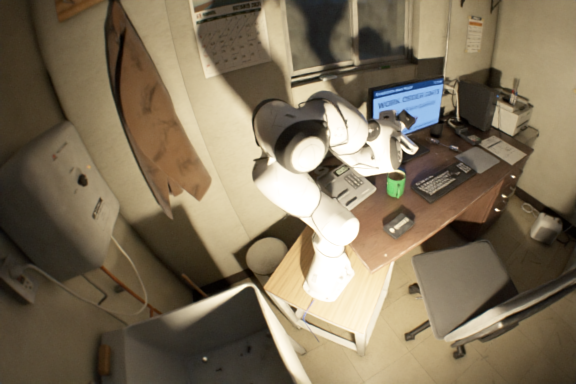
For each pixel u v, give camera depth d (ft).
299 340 3.645
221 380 1.758
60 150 0.944
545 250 4.655
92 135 1.910
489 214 4.566
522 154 4.102
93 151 1.989
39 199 0.678
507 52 5.145
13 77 0.646
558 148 4.749
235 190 3.593
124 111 1.700
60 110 1.472
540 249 4.714
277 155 1.324
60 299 0.862
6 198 0.464
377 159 2.419
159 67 2.143
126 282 2.036
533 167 5.606
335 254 2.522
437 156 4.172
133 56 1.650
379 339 3.636
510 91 5.537
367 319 2.379
